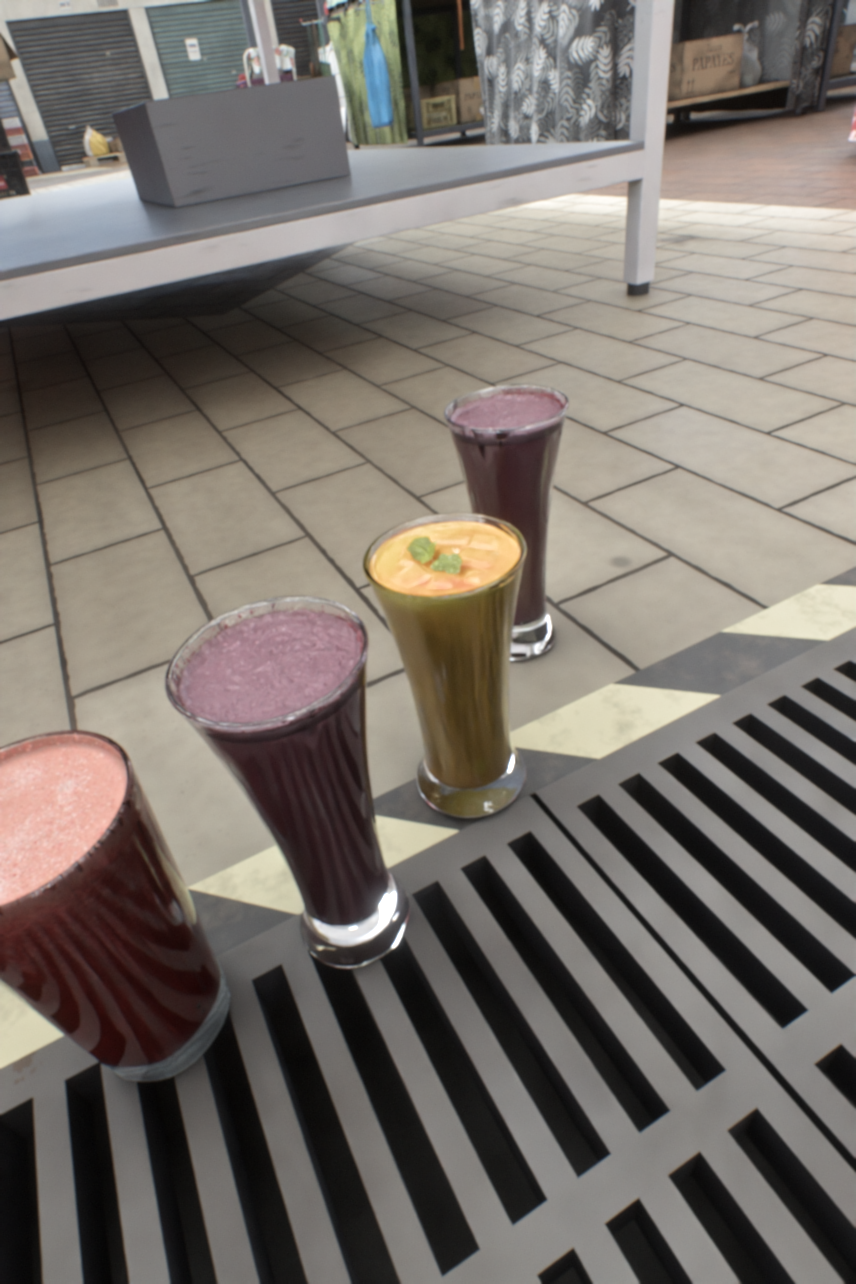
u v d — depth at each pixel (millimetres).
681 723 451
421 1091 303
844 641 493
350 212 982
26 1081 326
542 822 404
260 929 373
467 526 363
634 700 472
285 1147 293
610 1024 315
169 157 1163
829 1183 262
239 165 1213
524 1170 295
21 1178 316
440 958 348
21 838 244
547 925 355
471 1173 278
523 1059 437
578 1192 269
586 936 494
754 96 3938
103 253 875
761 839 392
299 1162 288
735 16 3861
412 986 474
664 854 379
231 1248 269
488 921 361
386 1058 447
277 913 379
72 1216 283
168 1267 268
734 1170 269
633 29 3040
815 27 3423
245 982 351
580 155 1092
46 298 871
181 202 1201
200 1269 376
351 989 440
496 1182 390
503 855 390
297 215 953
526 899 368
